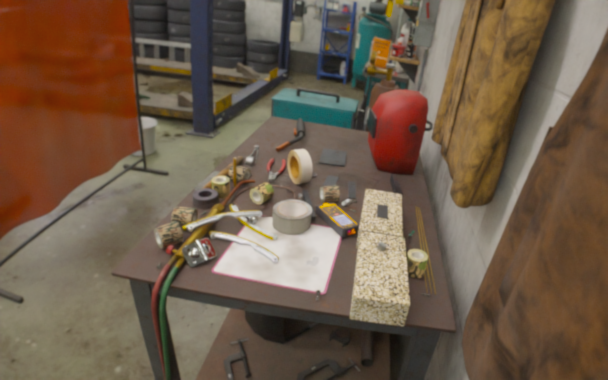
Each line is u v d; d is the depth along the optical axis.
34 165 1.722
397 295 0.727
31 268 1.740
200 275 0.773
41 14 1.607
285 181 1.218
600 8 0.489
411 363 0.837
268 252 0.861
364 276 0.762
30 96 1.626
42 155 1.766
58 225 2.095
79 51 1.929
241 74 5.704
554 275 0.412
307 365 1.370
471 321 0.648
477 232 0.886
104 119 2.256
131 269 0.748
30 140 1.674
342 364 1.399
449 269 1.078
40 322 1.473
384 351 1.485
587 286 0.349
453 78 1.014
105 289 1.745
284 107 2.053
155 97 4.072
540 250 0.449
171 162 3.090
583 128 0.422
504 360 0.482
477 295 0.642
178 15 6.202
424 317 0.769
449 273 1.071
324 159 1.417
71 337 1.456
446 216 1.216
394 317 0.726
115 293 1.738
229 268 0.804
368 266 0.793
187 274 0.768
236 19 6.437
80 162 2.129
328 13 6.849
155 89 4.936
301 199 1.096
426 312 0.783
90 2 1.934
